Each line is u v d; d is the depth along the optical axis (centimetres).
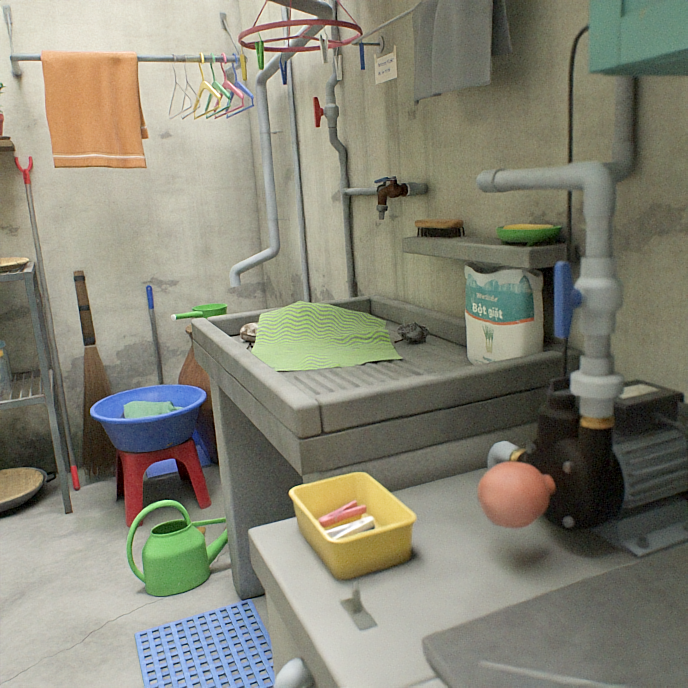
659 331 105.2
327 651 71.2
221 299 303.2
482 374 112.9
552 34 117.0
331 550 82.8
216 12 280.4
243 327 170.7
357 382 127.9
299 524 95.2
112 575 206.1
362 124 191.3
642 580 75.7
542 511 81.9
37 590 200.7
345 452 105.1
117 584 201.1
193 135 285.6
